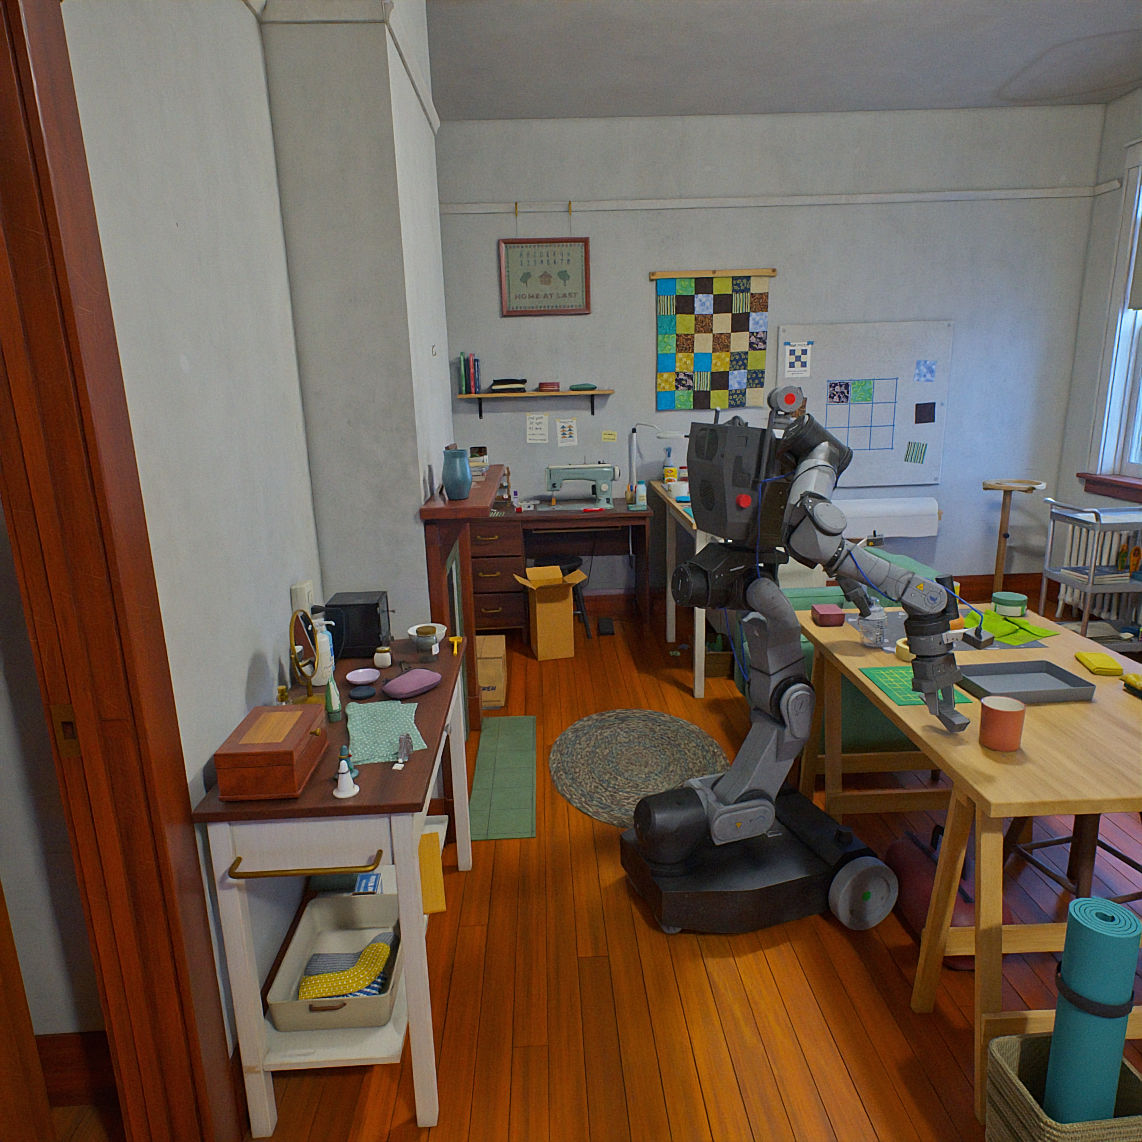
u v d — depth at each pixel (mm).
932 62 3788
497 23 3215
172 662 1441
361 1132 1654
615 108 4284
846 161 4530
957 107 4469
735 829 2210
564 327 4688
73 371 1171
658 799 2211
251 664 1822
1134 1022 1615
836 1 3121
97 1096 1737
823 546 1660
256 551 1879
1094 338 4657
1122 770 1544
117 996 1413
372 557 2411
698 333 4690
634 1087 1736
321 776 1567
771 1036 1857
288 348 2180
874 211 4600
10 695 1534
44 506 1192
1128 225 4345
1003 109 4498
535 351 4715
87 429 1188
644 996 1985
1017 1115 1392
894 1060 1787
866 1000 1955
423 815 1658
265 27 2068
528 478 4893
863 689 2006
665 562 5054
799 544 1707
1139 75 4079
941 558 5115
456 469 2415
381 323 2251
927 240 4648
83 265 1173
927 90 4172
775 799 2505
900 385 4811
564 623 4300
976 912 1612
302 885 2134
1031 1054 1485
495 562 4444
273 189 2109
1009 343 4807
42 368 1157
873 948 2126
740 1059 1799
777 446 1950
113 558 1236
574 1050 1834
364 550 2405
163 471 1434
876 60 3736
